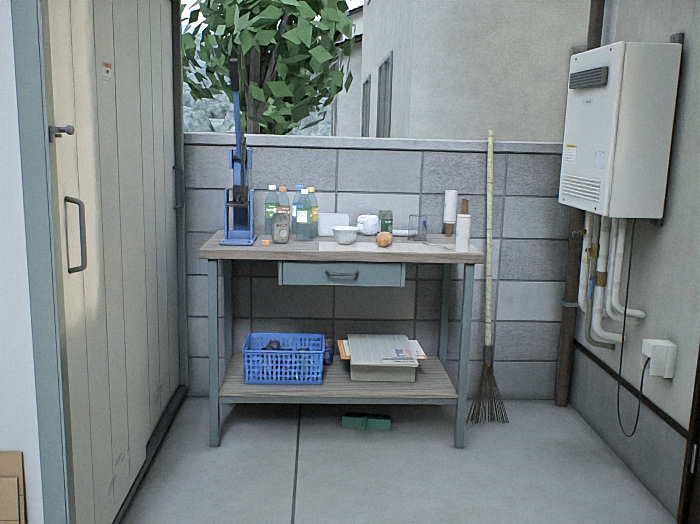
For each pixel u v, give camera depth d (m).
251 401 2.774
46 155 1.527
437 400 2.809
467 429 3.034
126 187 2.192
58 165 1.614
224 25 4.317
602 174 2.449
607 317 2.936
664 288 2.474
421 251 2.698
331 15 4.219
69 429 1.685
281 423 3.043
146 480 2.523
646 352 2.417
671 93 2.366
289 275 2.675
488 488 2.533
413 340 3.144
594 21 2.972
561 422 3.136
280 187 2.917
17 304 1.588
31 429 1.648
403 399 2.802
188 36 5.107
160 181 2.779
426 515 2.343
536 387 3.377
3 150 1.520
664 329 2.468
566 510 2.399
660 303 2.500
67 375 1.664
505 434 2.994
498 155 3.149
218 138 3.067
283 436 2.915
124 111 2.154
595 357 3.043
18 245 1.562
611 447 2.875
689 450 2.269
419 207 3.185
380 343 3.068
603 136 2.447
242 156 2.699
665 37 2.499
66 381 1.658
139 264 2.371
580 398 3.219
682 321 2.348
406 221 3.188
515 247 3.236
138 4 2.390
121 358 2.170
